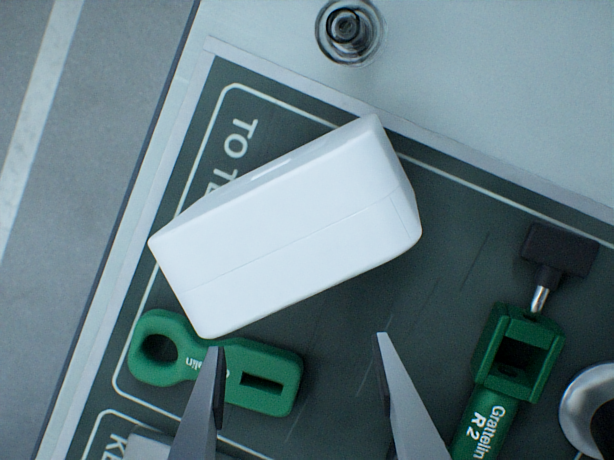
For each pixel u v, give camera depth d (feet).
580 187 1.286
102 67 4.363
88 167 4.510
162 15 4.251
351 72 1.294
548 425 1.387
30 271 4.713
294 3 1.282
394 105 1.297
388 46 1.277
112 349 1.471
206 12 1.305
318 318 1.400
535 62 1.251
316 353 1.416
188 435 0.716
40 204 4.604
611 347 1.339
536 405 1.381
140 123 4.407
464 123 1.288
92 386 1.495
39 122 4.486
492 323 1.304
